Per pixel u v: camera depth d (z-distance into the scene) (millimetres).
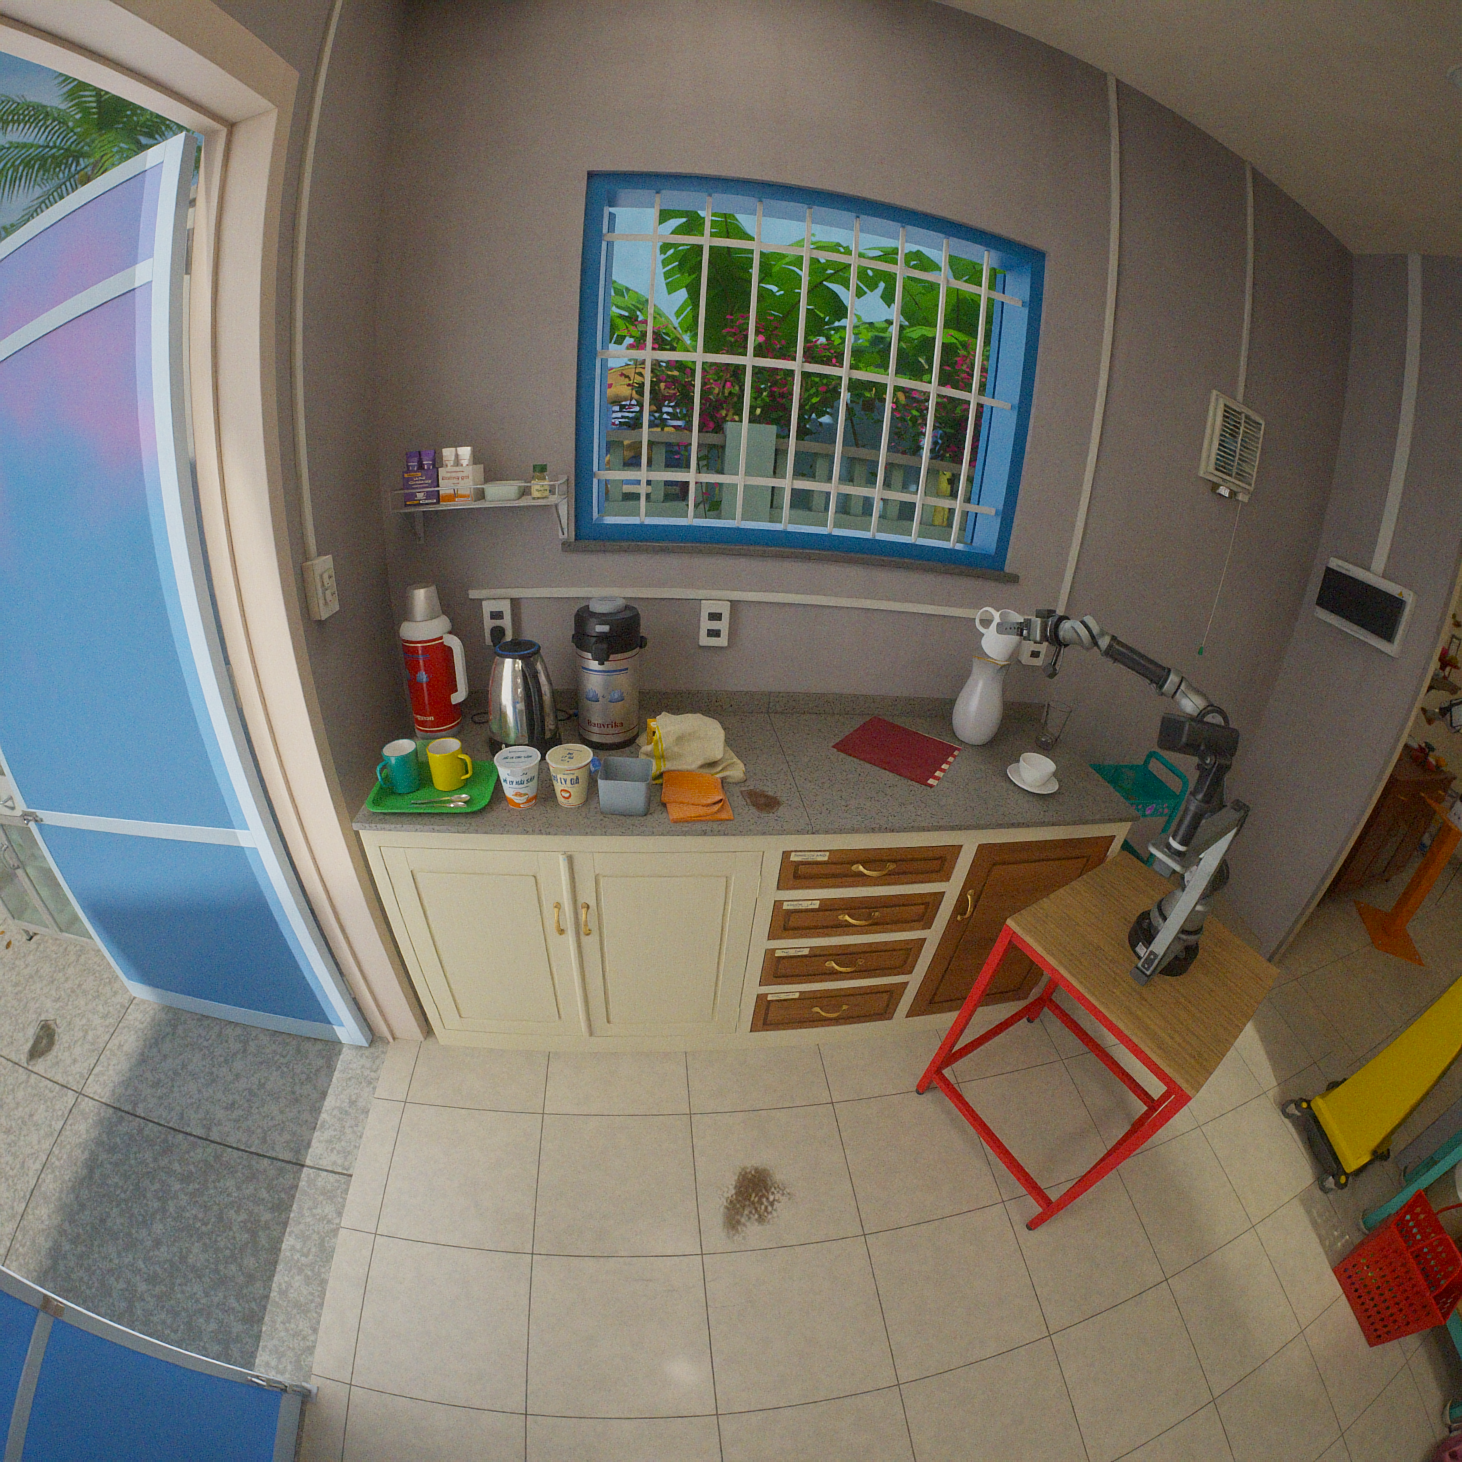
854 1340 909
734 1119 1442
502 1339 871
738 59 788
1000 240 1064
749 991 1502
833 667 1646
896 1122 1428
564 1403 760
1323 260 894
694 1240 1138
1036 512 1442
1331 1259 712
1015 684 1717
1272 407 1232
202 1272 782
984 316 1198
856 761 1468
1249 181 798
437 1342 832
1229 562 1529
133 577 782
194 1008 1421
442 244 993
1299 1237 824
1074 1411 651
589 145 902
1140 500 1423
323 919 1286
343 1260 946
